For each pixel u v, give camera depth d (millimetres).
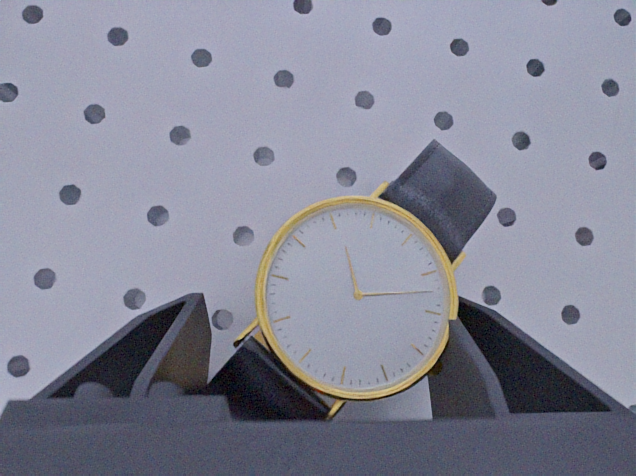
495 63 162
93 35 152
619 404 86
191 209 150
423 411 149
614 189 161
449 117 161
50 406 54
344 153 155
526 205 158
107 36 153
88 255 146
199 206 150
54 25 152
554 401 96
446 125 165
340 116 156
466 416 88
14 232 145
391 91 158
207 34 155
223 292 148
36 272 144
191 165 151
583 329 156
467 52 162
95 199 148
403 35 161
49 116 149
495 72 162
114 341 98
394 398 149
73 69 151
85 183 148
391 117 158
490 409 76
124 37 159
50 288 152
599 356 155
